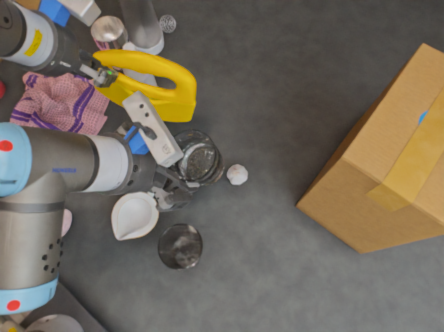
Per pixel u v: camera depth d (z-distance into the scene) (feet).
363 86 3.016
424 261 2.476
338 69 3.082
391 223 1.797
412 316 2.346
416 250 2.504
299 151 2.794
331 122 2.889
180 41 3.205
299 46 3.177
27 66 1.342
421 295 2.393
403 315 2.348
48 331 1.962
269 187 2.683
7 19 1.096
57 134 1.002
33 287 0.939
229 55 3.145
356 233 2.229
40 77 2.933
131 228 2.511
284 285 2.421
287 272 2.453
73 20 3.304
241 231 2.558
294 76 3.058
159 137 1.170
